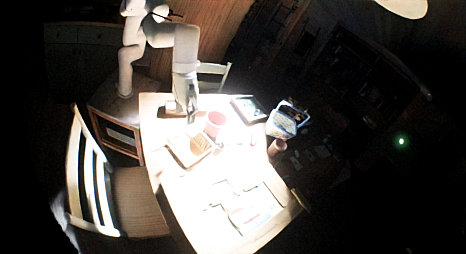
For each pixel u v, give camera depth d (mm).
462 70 2071
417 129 3508
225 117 712
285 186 607
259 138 854
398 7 524
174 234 265
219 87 1091
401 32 2601
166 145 506
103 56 694
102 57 690
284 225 439
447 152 2473
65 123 425
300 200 549
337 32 2708
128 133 725
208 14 1324
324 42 3190
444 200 1104
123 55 536
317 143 1130
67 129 425
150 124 523
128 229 264
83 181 347
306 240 1003
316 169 875
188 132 603
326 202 1537
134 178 486
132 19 471
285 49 2658
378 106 2218
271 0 3210
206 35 1491
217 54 1813
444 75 2975
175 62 374
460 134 2275
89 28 477
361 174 2440
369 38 2524
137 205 394
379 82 2408
